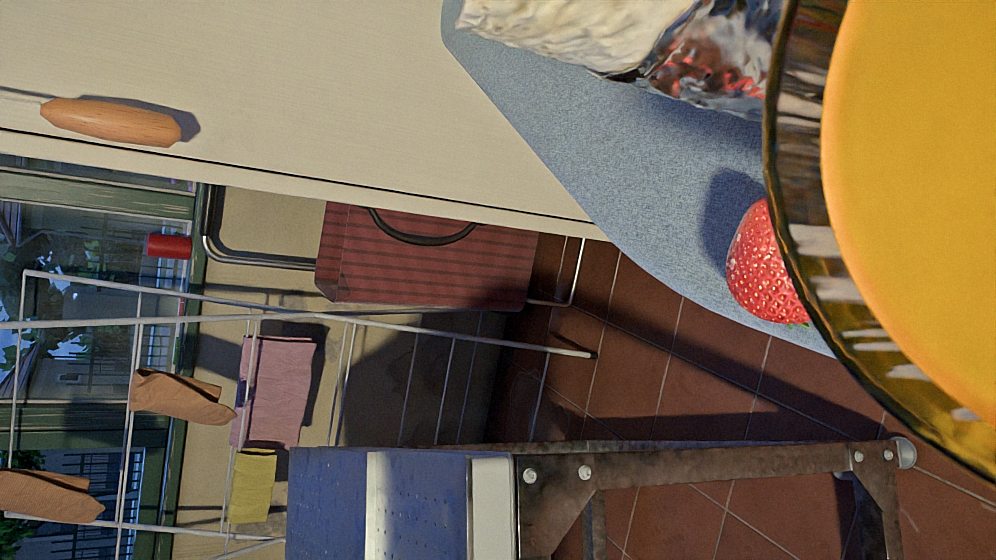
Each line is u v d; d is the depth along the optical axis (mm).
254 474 1628
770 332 287
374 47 649
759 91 195
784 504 1275
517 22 163
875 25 90
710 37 172
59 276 1572
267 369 1686
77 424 1727
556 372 1955
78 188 1613
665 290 1598
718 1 165
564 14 161
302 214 1859
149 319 1384
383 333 2047
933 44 84
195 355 1816
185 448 1859
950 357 79
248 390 1593
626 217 365
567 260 1956
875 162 89
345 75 643
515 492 719
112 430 1772
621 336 1721
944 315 80
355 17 635
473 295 1779
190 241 1726
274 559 2053
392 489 853
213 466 1905
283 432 1743
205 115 597
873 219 88
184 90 585
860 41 92
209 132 601
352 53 641
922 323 82
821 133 95
